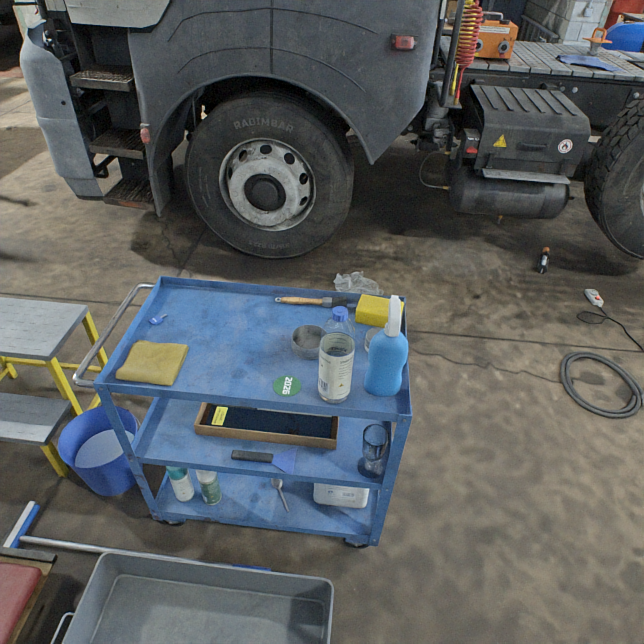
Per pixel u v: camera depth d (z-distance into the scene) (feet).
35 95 8.095
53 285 9.189
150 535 5.540
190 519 5.708
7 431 5.617
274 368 4.017
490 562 5.425
